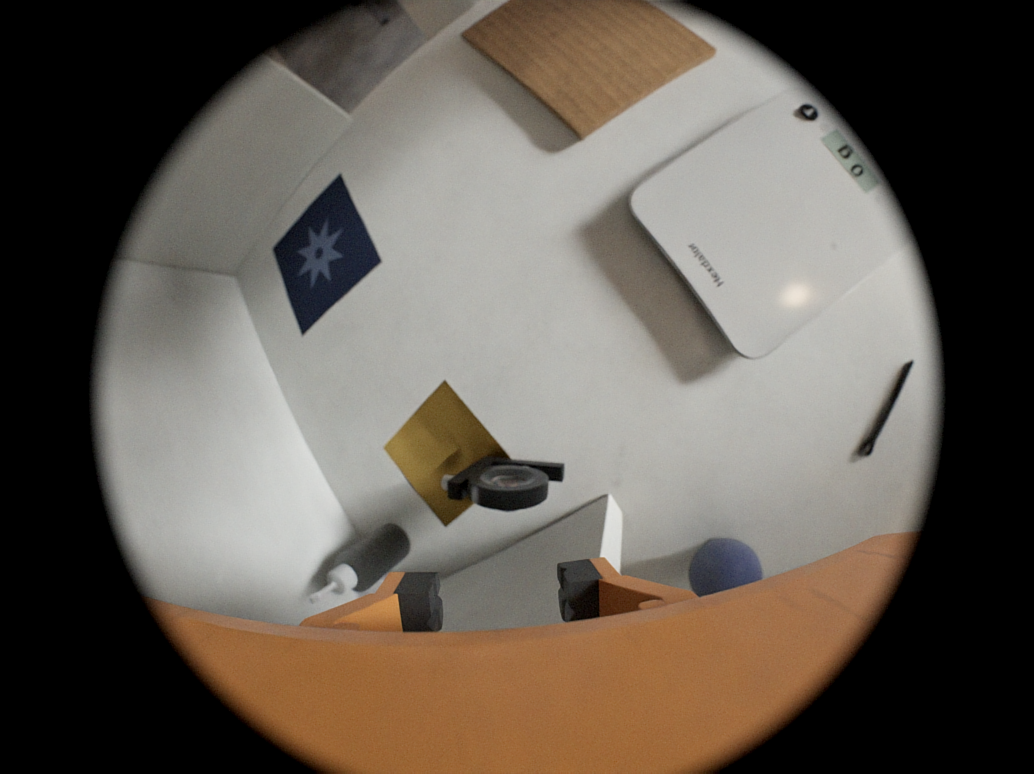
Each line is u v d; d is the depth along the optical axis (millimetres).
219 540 251
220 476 285
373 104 341
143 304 281
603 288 285
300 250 385
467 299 323
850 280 207
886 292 209
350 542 375
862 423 226
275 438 368
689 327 267
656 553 288
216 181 296
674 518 282
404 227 338
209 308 368
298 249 386
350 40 1207
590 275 288
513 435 320
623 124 265
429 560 361
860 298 218
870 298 215
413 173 330
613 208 276
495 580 261
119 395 223
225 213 340
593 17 247
